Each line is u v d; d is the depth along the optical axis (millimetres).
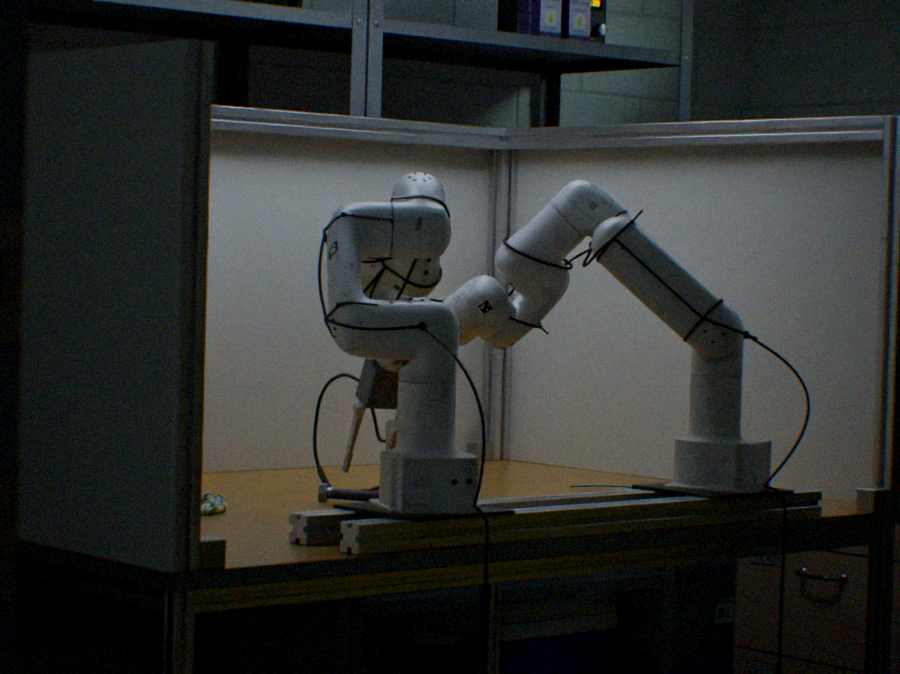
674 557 3326
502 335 3524
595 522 3223
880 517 3630
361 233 3168
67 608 4156
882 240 3656
